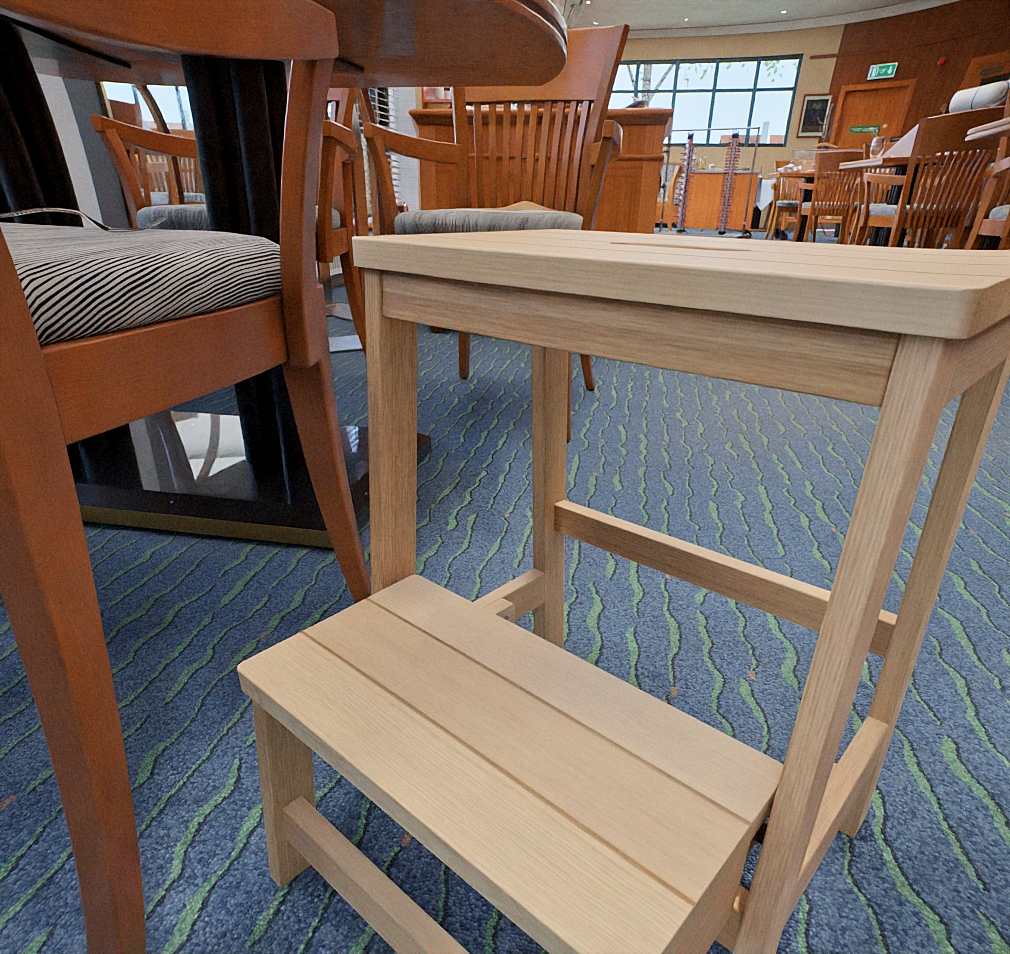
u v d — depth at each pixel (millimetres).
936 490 482
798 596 605
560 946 329
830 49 11363
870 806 675
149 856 613
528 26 854
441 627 545
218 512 1145
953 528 494
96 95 2040
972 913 583
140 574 1056
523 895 345
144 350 509
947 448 468
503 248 426
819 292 303
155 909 569
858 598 332
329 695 476
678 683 838
